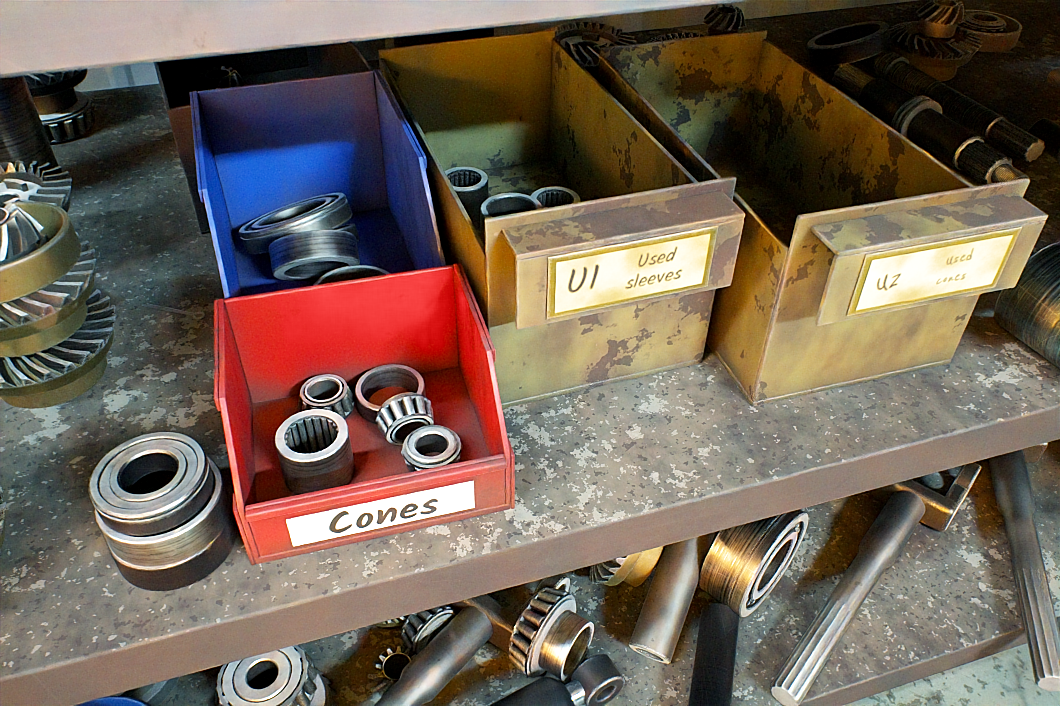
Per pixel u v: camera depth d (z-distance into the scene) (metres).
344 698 0.675
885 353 0.509
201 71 0.846
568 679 0.690
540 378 0.495
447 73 0.653
